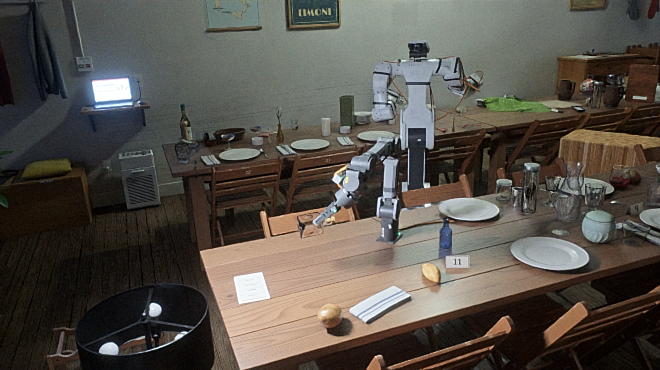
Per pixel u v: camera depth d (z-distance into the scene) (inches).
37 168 165.11
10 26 165.10
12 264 149.03
